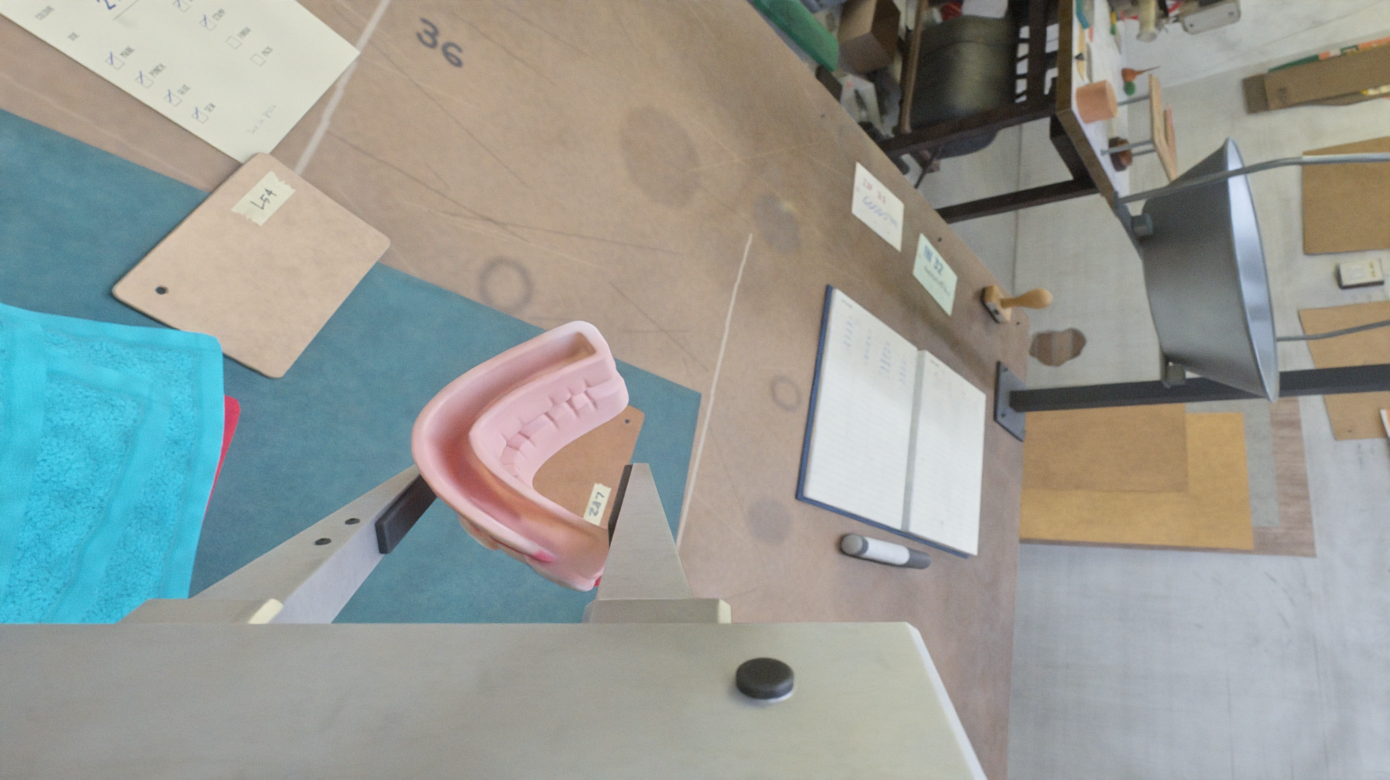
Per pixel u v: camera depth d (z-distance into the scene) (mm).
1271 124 3487
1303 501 2764
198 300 320
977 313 1002
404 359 391
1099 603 2997
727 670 87
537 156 474
